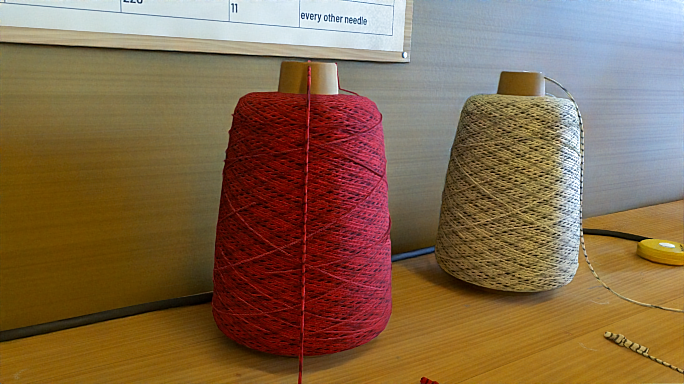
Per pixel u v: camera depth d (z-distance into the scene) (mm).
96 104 409
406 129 577
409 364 350
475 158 446
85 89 403
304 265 317
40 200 400
